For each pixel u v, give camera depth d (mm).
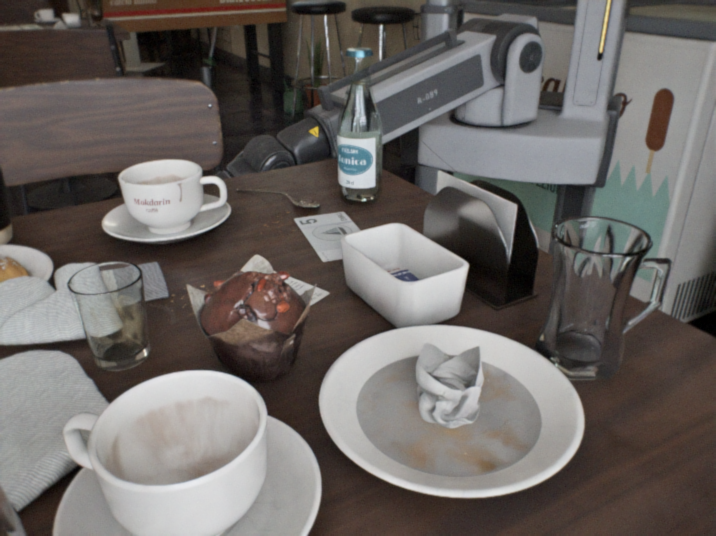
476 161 1177
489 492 328
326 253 633
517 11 1799
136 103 1169
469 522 335
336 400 403
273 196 786
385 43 3421
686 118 1410
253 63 5458
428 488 331
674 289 1645
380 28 3159
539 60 1111
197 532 289
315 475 340
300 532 307
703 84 1360
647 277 1607
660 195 1517
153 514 278
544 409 401
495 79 1135
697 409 414
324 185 820
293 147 993
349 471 369
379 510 343
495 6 1874
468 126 1175
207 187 820
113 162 1197
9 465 359
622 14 1127
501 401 414
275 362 433
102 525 324
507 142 1135
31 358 470
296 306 435
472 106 1164
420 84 1051
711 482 357
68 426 321
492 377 438
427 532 329
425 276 556
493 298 539
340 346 486
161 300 554
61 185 2888
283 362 440
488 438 383
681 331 498
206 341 494
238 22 4643
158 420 348
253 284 426
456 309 512
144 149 1198
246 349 415
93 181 3049
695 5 1904
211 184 830
